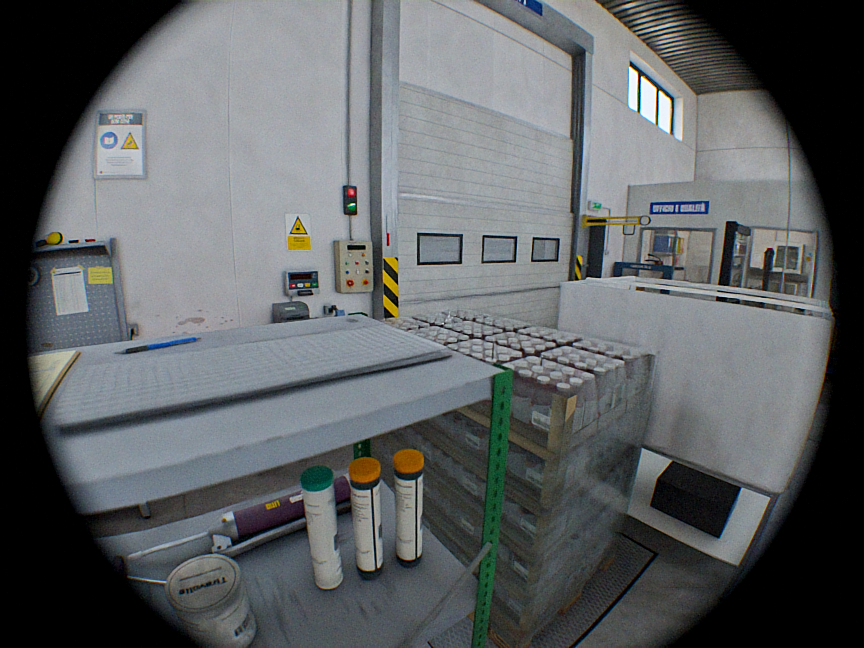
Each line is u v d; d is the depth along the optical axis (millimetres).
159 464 262
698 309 1395
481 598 572
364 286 3060
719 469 1359
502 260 4038
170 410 351
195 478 279
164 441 296
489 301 3955
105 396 339
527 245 4255
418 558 638
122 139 1952
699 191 4836
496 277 4037
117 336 2131
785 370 1148
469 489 1416
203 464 281
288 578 594
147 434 304
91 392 345
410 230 3251
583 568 1463
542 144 4189
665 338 1508
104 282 2034
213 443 300
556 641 1303
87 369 411
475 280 3851
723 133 6887
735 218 4498
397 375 476
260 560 628
